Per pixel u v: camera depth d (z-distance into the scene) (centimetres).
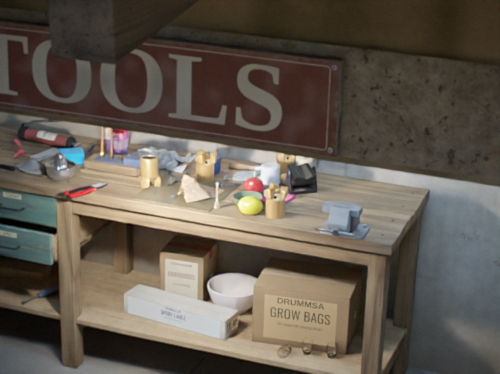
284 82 156.1
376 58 152.7
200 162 495.0
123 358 532.6
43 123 559.5
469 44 148.4
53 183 494.4
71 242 500.5
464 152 152.6
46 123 558.9
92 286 545.3
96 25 124.0
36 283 546.1
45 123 559.1
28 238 500.7
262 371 525.7
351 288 491.6
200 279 524.5
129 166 501.6
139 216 485.4
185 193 477.5
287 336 495.6
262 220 463.7
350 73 154.6
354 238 448.7
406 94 152.8
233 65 157.9
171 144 538.4
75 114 169.0
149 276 557.3
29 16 168.9
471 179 153.7
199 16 160.3
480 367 519.8
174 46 160.0
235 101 159.5
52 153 526.1
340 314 486.0
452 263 508.5
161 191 488.5
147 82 163.2
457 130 151.9
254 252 541.5
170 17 136.3
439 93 151.1
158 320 514.1
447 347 522.5
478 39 147.7
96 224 537.0
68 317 514.0
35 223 505.8
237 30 159.0
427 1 148.5
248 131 160.2
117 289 543.2
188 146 535.6
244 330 509.9
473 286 508.6
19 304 525.6
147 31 131.1
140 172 491.8
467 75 149.1
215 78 159.4
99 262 573.5
